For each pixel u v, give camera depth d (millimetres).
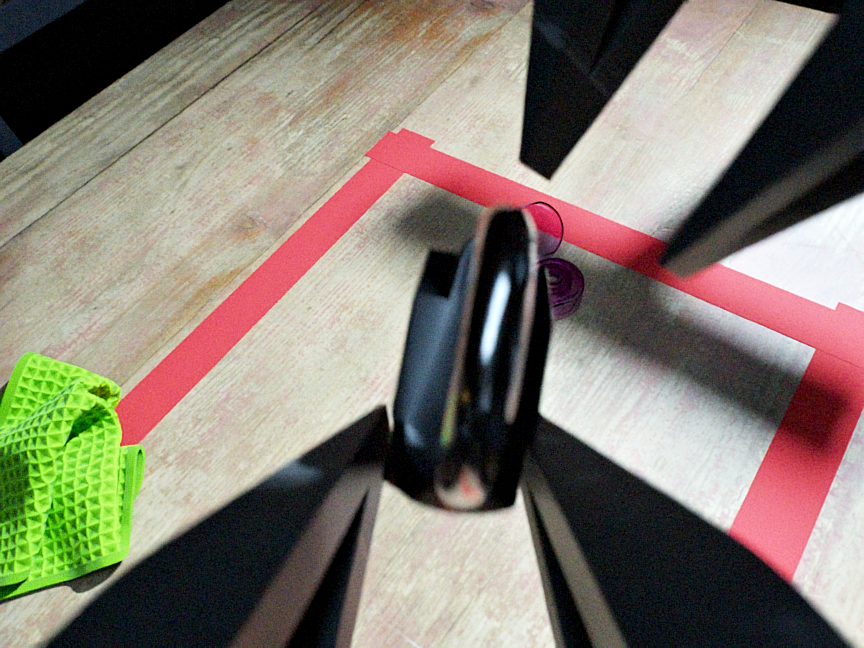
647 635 58
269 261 479
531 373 94
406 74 595
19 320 470
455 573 341
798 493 348
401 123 556
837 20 73
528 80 110
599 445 374
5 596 354
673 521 75
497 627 325
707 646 55
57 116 1752
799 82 77
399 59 609
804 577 325
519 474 98
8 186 558
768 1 606
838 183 88
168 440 403
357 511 109
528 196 492
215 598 67
